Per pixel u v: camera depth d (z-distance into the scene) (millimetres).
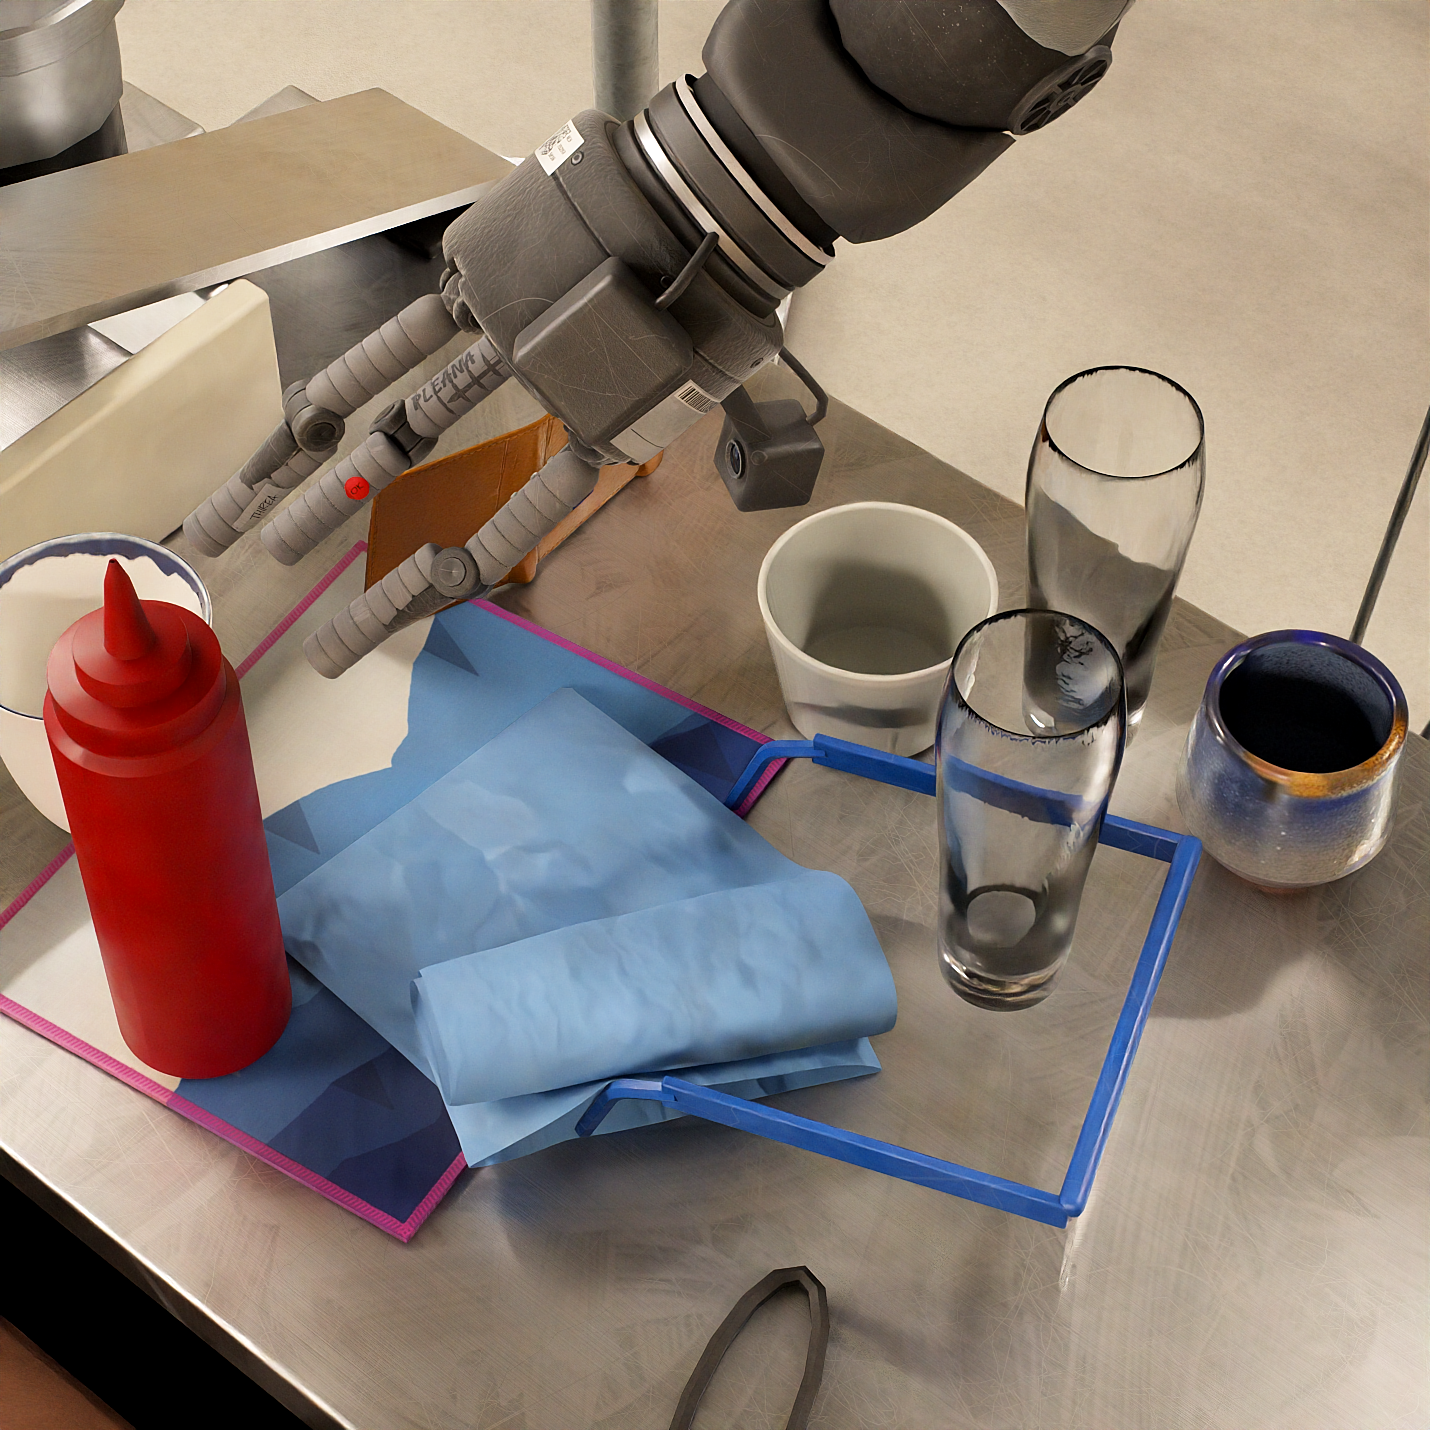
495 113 2660
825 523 1069
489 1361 926
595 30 1489
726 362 829
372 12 2746
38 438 1062
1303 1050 997
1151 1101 985
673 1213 958
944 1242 952
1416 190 2602
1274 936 1026
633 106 1515
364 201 1193
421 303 833
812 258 829
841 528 1073
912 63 799
